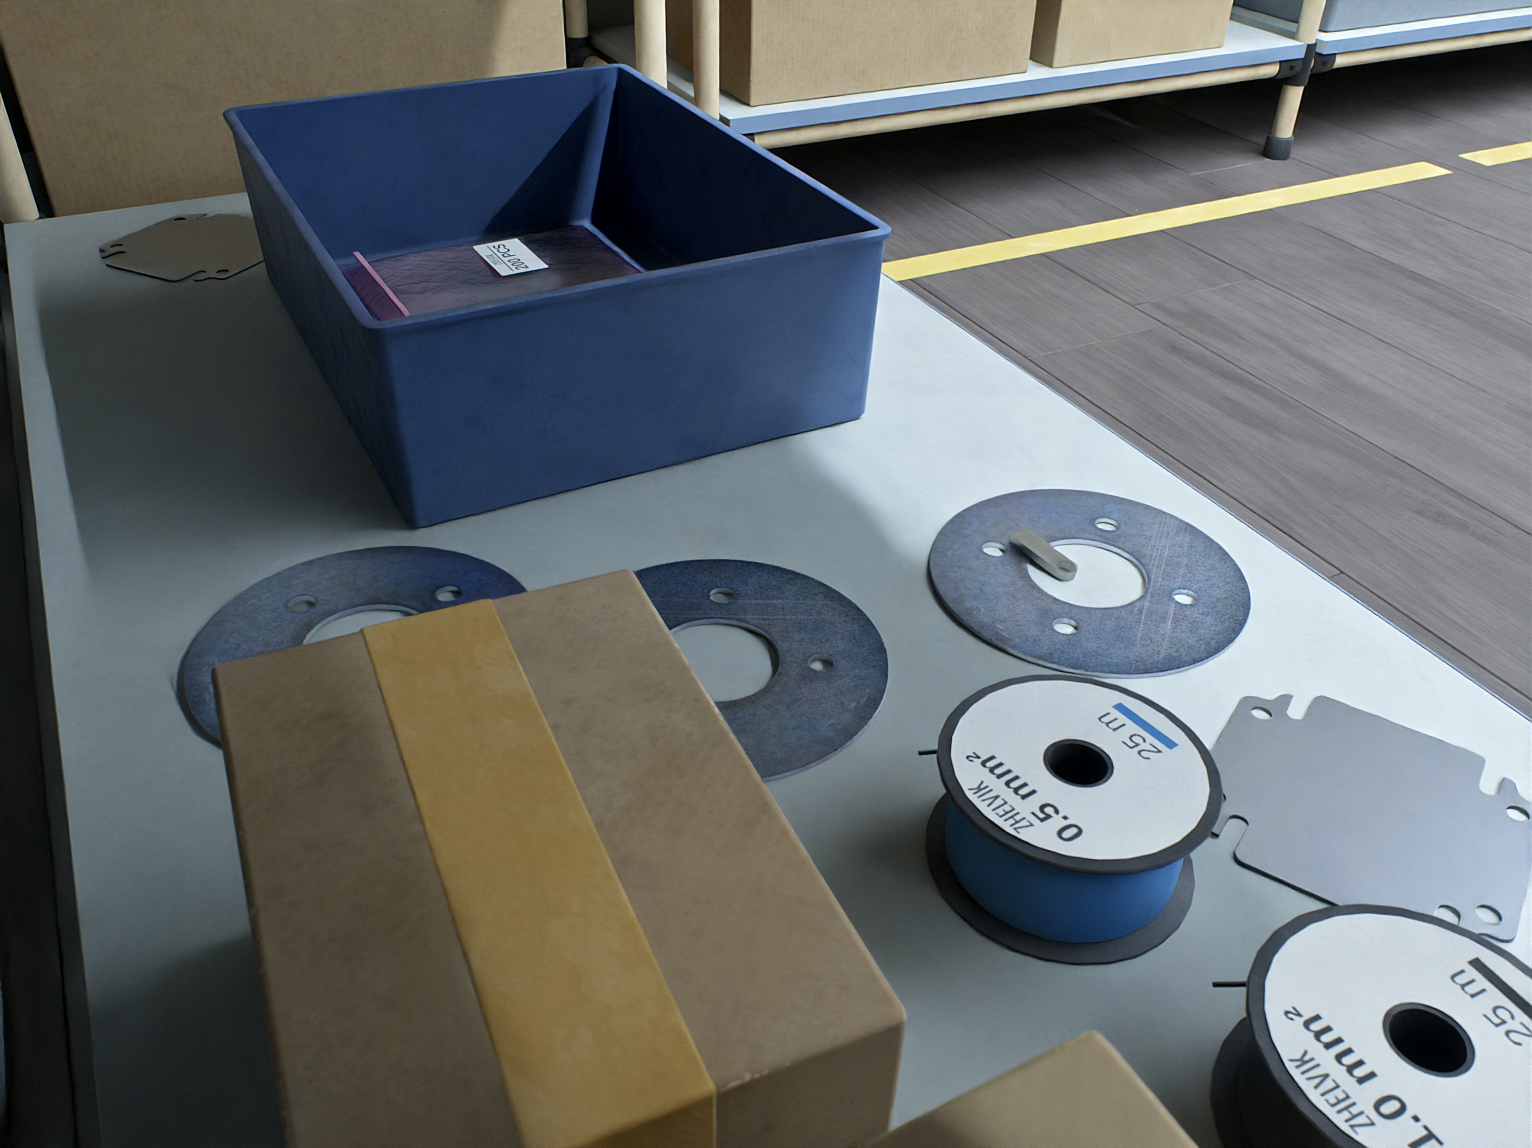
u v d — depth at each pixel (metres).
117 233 1.006
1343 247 1.576
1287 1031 0.386
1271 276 1.498
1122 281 1.477
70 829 0.507
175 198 1.124
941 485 0.729
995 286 1.458
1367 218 1.659
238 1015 0.441
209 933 0.468
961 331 0.893
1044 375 1.282
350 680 0.400
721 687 0.584
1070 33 1.592
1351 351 1.340
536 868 0.340
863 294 0.735
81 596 0.629
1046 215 1.644
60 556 0.656
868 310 0.743
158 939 0.466
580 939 0.322
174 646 0.600
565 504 0.705
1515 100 2.119
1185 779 0.471
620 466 0.720
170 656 0.594
